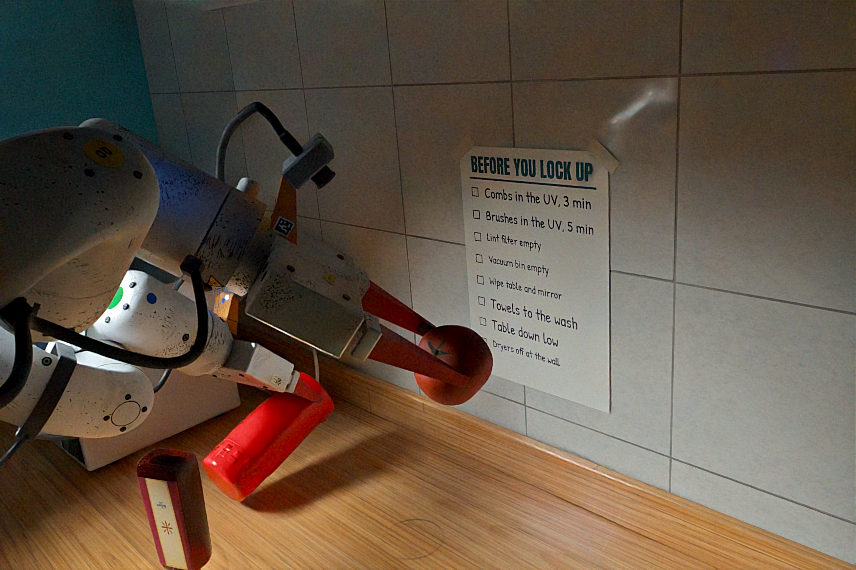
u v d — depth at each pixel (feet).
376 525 2.909
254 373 2.742
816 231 2.056
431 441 3.499
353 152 3.446
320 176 1.697
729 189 2.202
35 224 1.140
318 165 1.653
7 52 4.203
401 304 2.020
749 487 2.420
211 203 1.622
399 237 3.369
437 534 2.825
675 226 2.361
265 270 1.617
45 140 1.255
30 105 4.330
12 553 2.920
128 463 3.524
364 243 3.572
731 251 2.249
